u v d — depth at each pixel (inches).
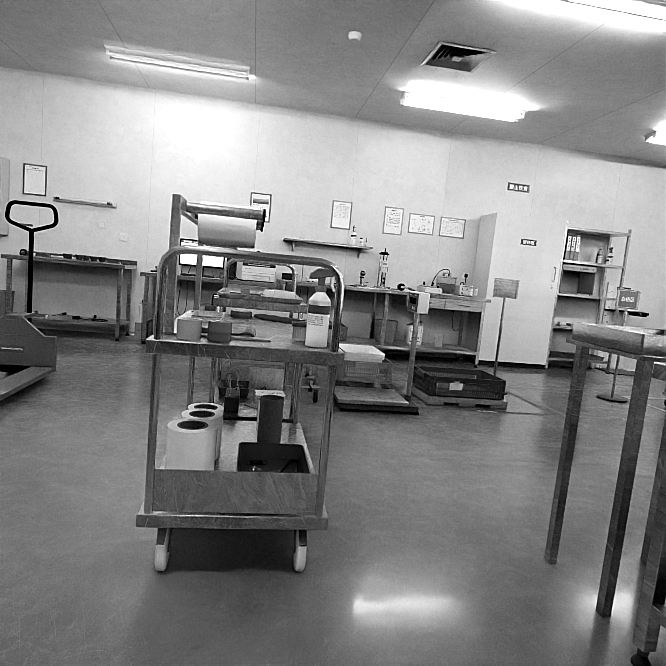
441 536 75.45
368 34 154.94
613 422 155.99
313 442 111.49
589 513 88.48
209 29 161.80
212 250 55.14
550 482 101.28
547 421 149.47
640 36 140.91
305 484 60.45
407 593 60.93
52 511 71.93
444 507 85.34
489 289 240.11
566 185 258.64
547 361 251.99
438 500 87.86
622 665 52.34
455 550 71.85
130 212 230.00
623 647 55.08
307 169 238.97
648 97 182.09
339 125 238.56
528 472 105.71
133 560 62.25
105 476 84.75
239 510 59.66
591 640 55.71
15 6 158.81
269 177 236.91
